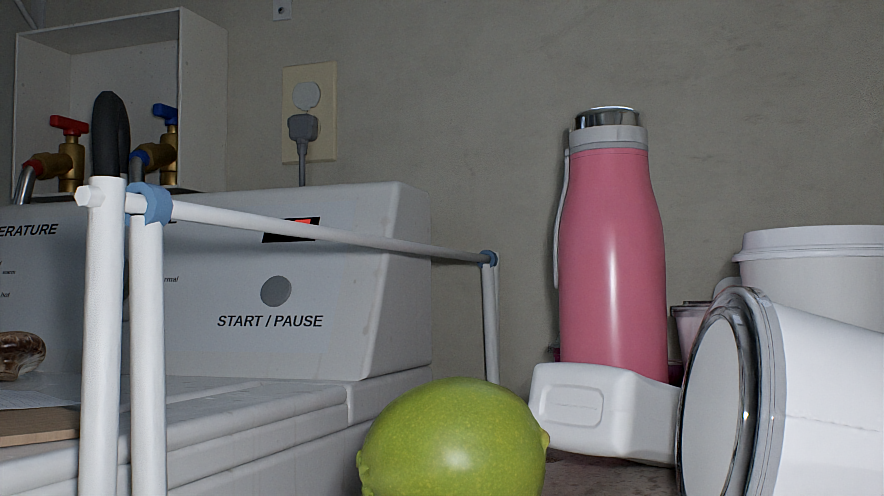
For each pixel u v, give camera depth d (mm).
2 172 1051
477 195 823
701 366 308
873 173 699
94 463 282
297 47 908
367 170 868
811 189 716
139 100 975
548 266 793
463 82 836
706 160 748
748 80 739
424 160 846
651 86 769
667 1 769
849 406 247
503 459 277
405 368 638
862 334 271
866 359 258
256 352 606
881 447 244
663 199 759
